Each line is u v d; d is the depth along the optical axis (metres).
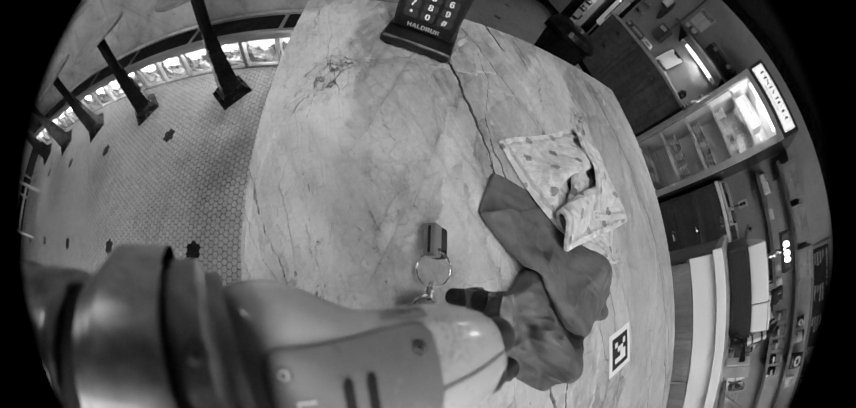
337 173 0.182
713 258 0.336
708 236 1.064
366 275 0.169
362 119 0.202
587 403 0.198
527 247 0.192
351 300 0.161
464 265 0.195
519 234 0.197
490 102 0.261
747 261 0.302
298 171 0.172
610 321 0.239
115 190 0.539
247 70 0.963
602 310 0.223
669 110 1.307
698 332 0.348
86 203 0.399
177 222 0.691
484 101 0.258
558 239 0.230
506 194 0.226
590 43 1.183
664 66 1.310
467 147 0.230
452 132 0.229
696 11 0.669
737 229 0.894
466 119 0.240
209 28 0.500
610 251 0.256
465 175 0.219
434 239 0.161
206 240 0.732
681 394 0.330
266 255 0.149
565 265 0.216
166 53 0.568
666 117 1.371
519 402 0.176
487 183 0.223
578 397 0.196
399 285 0.175
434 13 0.212
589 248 0.240
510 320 0.081
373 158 0.195
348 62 0.216
